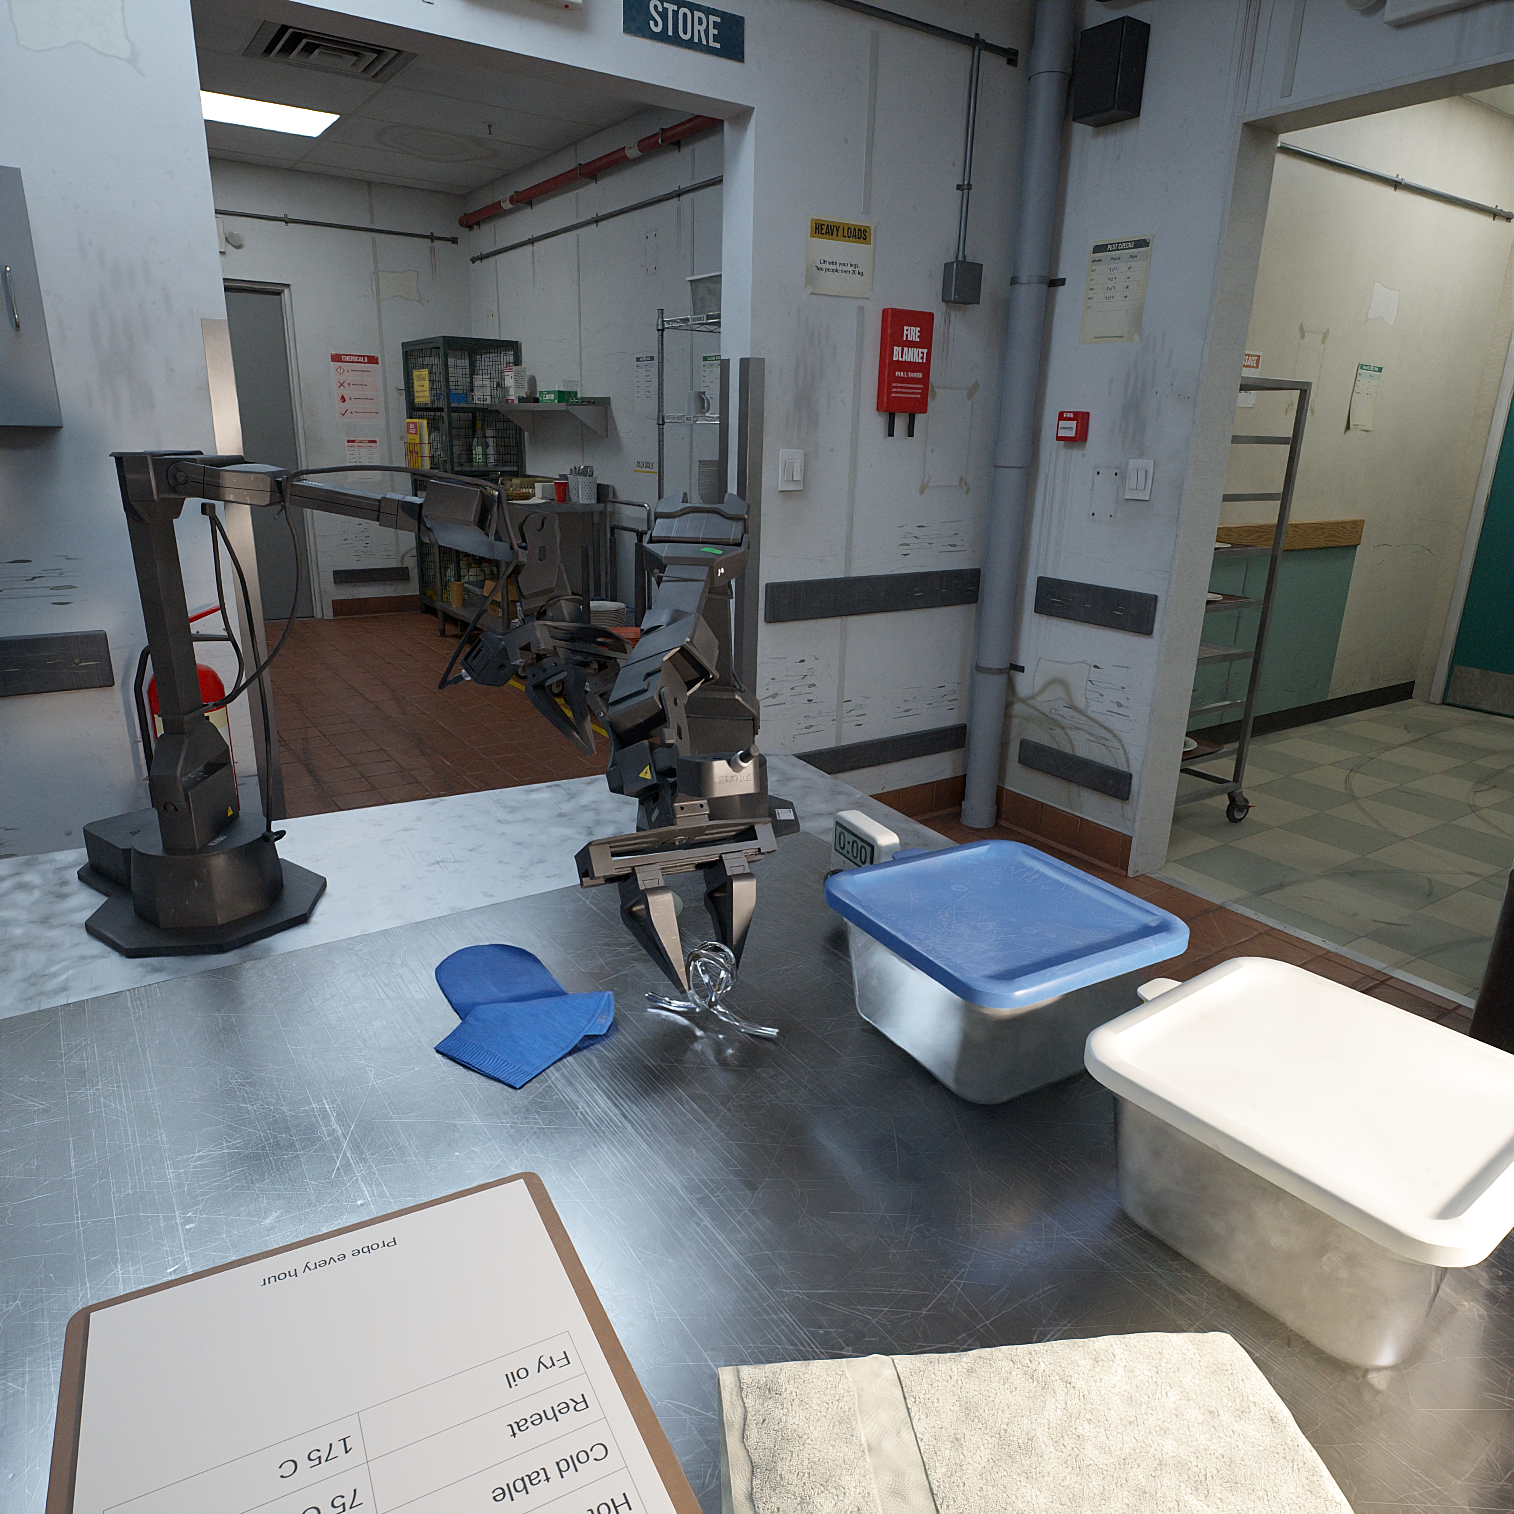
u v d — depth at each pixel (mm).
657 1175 599
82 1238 542
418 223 6773
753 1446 428
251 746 2390
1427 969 2735
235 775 2276
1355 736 4904
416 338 6950
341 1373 464
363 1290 509
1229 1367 461
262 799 2433
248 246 6283
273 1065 691
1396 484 4989
